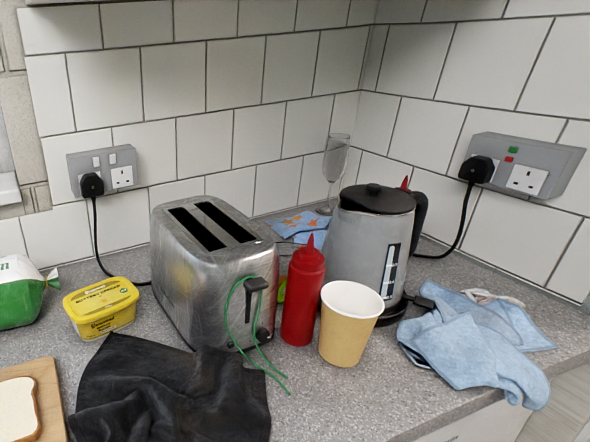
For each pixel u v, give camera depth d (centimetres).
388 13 92.8
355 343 59.7
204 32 82.4
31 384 59.4
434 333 62.6
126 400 56.7
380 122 100.6
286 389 59.5
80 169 81.2
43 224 88.0
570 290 73.0
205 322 61.7
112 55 77.8
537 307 72.6
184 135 91.1
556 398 78.4
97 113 81.7
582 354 63.9
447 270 83.6
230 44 85.6
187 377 62.2
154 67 81.8
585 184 68.1
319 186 113.6
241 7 83.0
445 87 84.5
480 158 75.4
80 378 64.2
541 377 59.8
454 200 87.6
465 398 57.1
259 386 60.1
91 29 74.5
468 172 77.6
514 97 74.2
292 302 63.8
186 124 90.0
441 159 88.3
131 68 80.2
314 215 103.3
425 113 89.5
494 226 81.5
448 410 55.6
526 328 66.9
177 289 66.5
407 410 55.8
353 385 59.9
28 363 64.8
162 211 73.9
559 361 62.2
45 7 70.3
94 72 78.0
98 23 74.5
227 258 58.6
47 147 81.0
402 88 93.3
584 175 68.0
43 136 79.8
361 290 62.9
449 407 55.9
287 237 99.6
